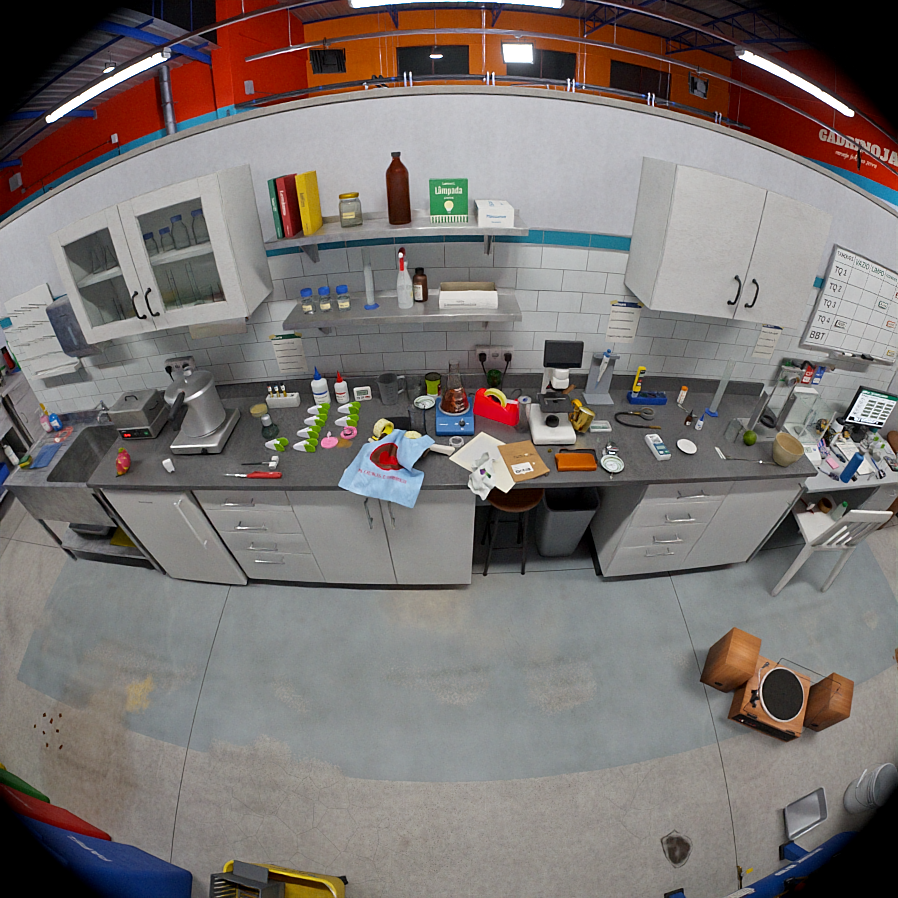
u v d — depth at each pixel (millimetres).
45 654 1700
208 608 2087
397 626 2052
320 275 1619
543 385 1720
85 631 1875
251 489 1575
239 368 1922
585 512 2014
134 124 5066
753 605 1982
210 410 1652
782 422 1700
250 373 1946
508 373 1956
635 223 1423
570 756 1533
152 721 1563
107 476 1610
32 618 1861
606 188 1351
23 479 1692
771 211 1072
